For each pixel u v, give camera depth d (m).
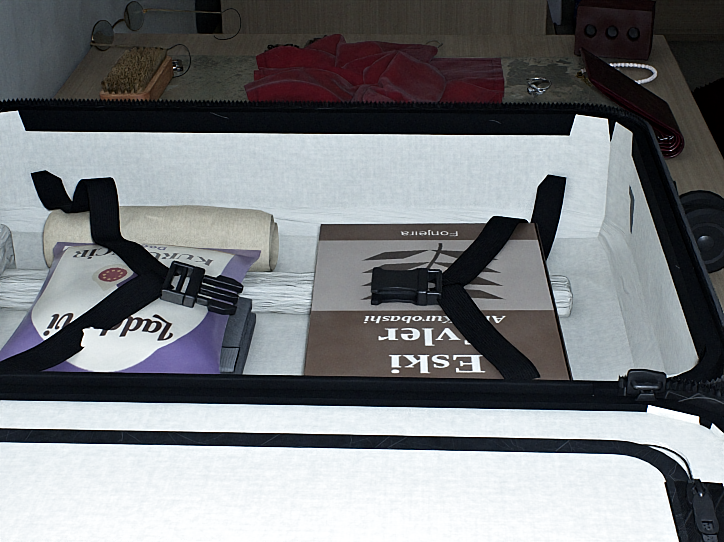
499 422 0.608
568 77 1.335
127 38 1.478
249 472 0.576
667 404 0.613
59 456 0.588
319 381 0.626
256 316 0.897
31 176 0.993
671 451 0.616
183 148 0.976
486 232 0.887
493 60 1.382
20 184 0.992
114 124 0.971
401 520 0.545
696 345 0.685
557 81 1.325
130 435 0.601
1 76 1.171
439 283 0.811
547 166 0.968
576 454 0.584
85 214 0.935
